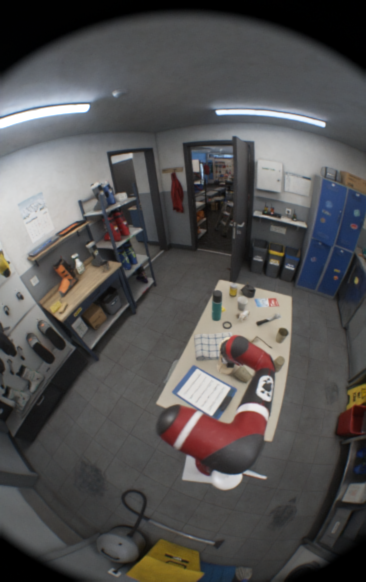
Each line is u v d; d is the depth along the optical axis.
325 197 1.434
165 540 0.508
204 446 0.264
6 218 0.899
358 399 1.052
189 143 2.053
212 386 0.976
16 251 1.124
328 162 1.324
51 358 1.315
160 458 1.185
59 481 0.844
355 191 1.135
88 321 1.956
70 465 1.024
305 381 1.533
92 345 1.871
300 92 0.350
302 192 1.871
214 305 1.214
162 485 0.984
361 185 1.057
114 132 1.475
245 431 0.290
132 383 1.755
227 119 1.429
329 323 2.002
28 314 1.309
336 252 1.819
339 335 1.834
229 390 0.946
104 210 1.534
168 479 1.030
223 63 0.255
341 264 1.873
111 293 2.244
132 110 0.909
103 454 1.180
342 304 2.015
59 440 1.211
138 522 0.582
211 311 1.398
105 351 2.063
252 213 2.524
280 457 1.041
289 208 2.165
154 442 1.301
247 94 0.619
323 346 1.779
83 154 1.319
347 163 1.141
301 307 2.275
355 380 1.198
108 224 1.652
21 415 1.052
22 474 0.613
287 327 1.210
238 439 0.266
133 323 2.357
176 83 0.510
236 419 0.345
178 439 0.282
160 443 1.294
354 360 1.371
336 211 1.416
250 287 1.472
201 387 0.979
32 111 0.259
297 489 0.737
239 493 0.862
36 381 1.292
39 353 1.191
